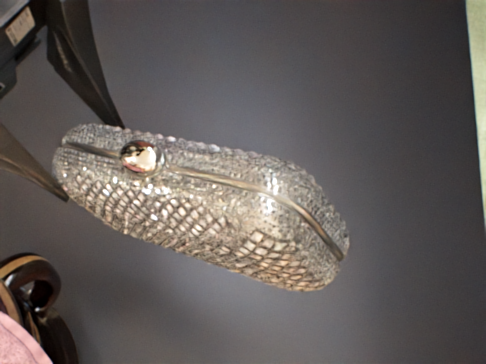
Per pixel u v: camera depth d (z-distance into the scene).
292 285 0.337
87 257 0.597
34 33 0.360
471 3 0.997
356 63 0.654
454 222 0.591
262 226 0.292
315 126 0.632
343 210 0.600
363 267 0.581
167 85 0.656
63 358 0.519
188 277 0.586
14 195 0.623
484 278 0.572
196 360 0.560
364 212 0.599
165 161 0.334
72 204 0.616
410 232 0.590
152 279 0.587
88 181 0.368
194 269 0.588
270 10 0.681
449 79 0.642
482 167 0.903
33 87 0.664
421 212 0.596
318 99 0.642
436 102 0.634
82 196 0.386
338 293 0.574
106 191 0.361
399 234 0.590
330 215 0.317
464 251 0.581
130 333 0.571
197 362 0.559
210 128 0.637
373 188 0.606
